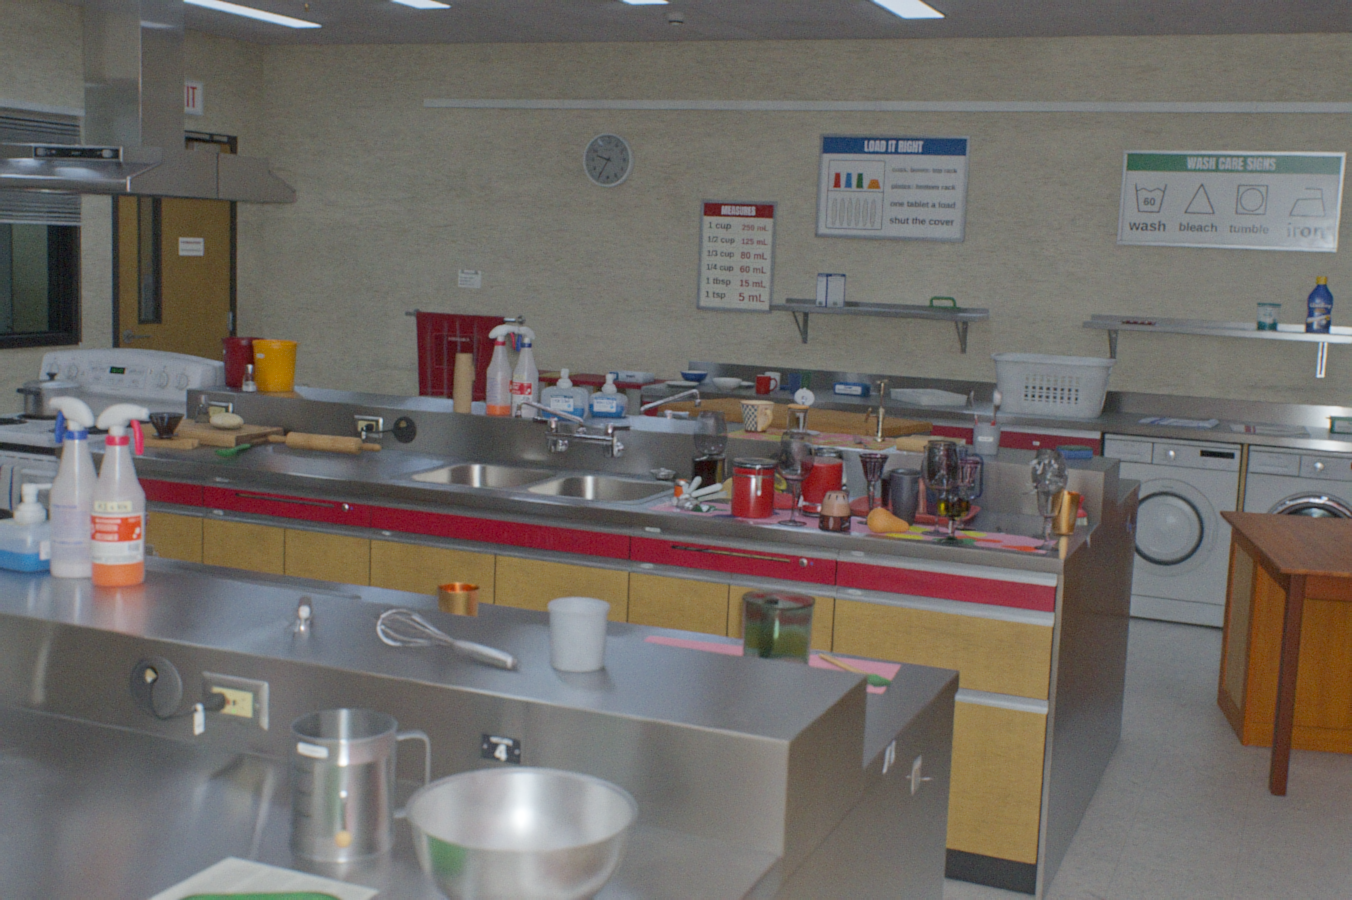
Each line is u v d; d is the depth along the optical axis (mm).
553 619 2235
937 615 4151
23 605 2487
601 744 2060
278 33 9065
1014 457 4793
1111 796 4975
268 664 2253
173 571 3432
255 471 4919
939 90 8116
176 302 9140
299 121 9618
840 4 7109
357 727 2008
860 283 8377
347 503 4826
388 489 4738
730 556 4359
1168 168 7718
